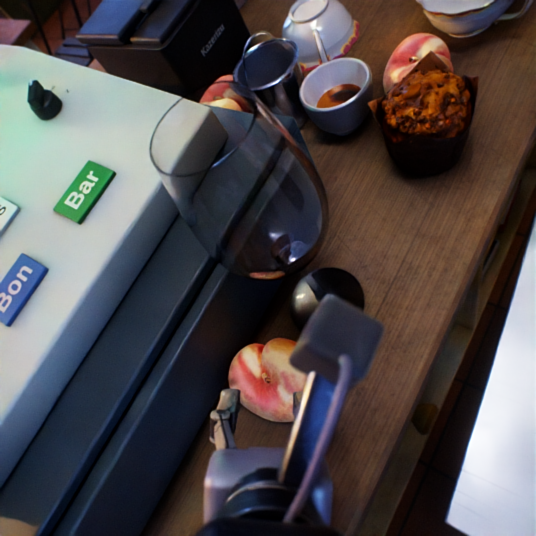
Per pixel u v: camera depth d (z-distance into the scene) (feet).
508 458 1.099
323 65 1.432
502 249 3.670
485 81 1.357
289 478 0.478
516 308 1.249
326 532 0.426
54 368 0.968
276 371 1.068
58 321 0.958
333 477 1.027
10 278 1.018
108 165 1.097
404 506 3.453
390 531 3.415
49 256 1.032
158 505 1.170
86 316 0.993
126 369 0.970
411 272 1.176
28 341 0.957
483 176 1.215
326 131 1.459
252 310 1.187
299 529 0.427
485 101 1.323
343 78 1.456
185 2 1.639
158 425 1.013
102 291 1.006
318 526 0.439
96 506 0.928
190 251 1.053
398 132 1.167
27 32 4.983
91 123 1.169
